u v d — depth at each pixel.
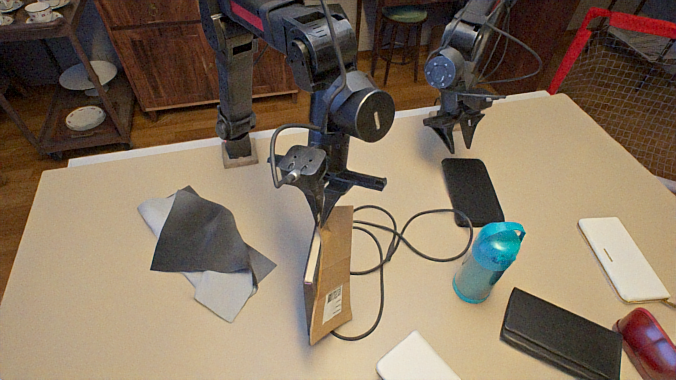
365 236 0.810
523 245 0.816
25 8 1.517
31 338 0.638
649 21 1.905
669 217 0.889
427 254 0.789
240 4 0.510
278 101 2.459
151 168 0.907
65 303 0.681
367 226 0.828
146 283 0.715
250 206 0.847
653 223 0.875
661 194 0.938
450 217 0.856
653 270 0.767
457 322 0.696
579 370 0.629
